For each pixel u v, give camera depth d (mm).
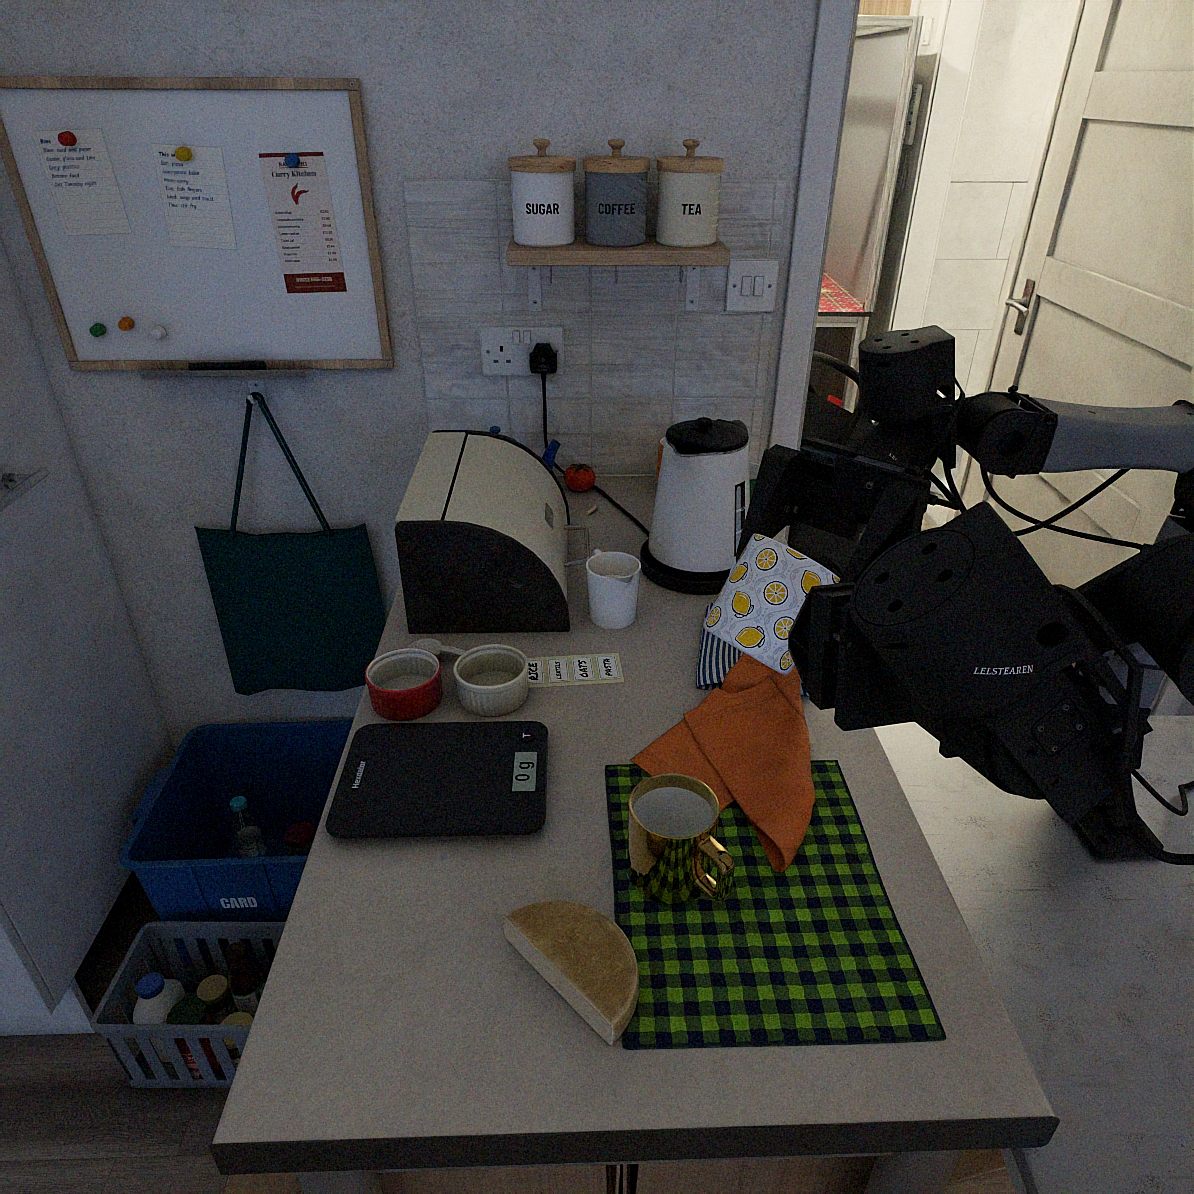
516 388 1539
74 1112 1500
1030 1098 639
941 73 3252
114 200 1355
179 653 1824
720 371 1536
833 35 1270
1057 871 891
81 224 1371
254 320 1459
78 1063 1574
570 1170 854
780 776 907
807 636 541
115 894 1702
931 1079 651
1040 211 2354
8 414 1398
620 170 1246
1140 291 1947
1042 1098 639
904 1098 638
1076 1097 693
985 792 989
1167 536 828
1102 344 2109
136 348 1477
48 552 1499
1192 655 337
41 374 1486
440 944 750
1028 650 344
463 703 1021
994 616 335
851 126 3744
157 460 1596
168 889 1605
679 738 981
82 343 1470
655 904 785
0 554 1374
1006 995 770
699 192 1268
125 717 1748
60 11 1235
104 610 1675
